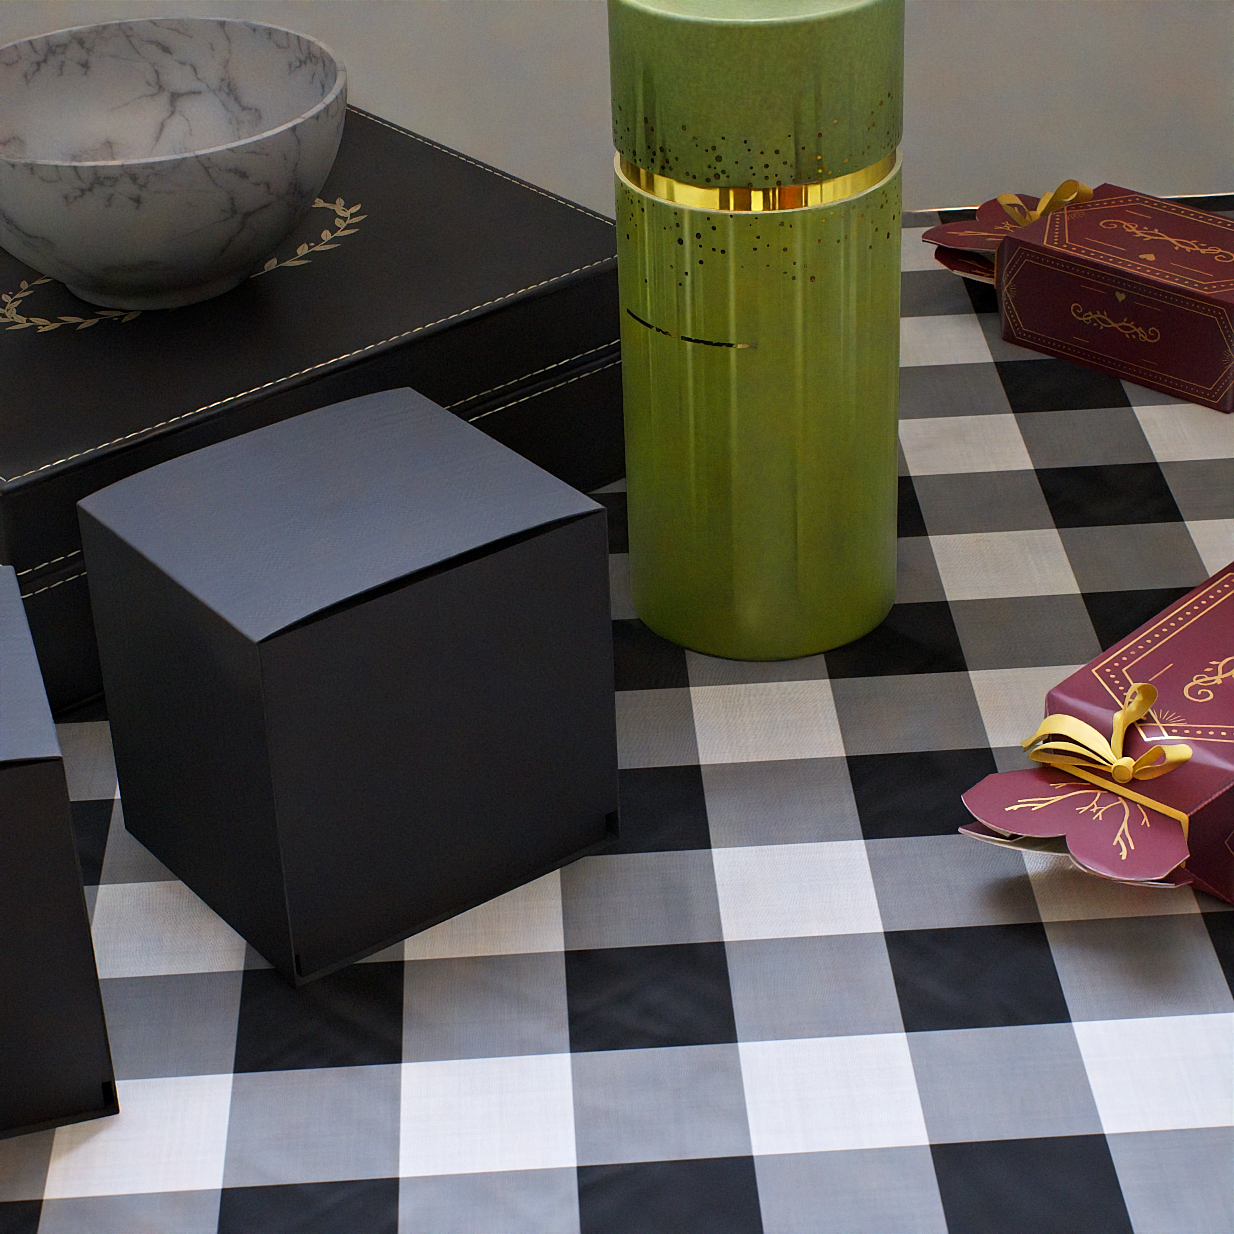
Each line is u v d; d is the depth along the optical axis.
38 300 0.922
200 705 0.727
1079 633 0.876
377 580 0.704
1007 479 0.963
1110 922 0.751
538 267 0.930
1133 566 0.910
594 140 1.139
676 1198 0.667
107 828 0.805
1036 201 1.093
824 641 0.868
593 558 0.742
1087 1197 0.662
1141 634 0.793
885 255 0.821
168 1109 0.700
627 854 0.785
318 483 0.748
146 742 0.767
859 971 0.737
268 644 0.689
